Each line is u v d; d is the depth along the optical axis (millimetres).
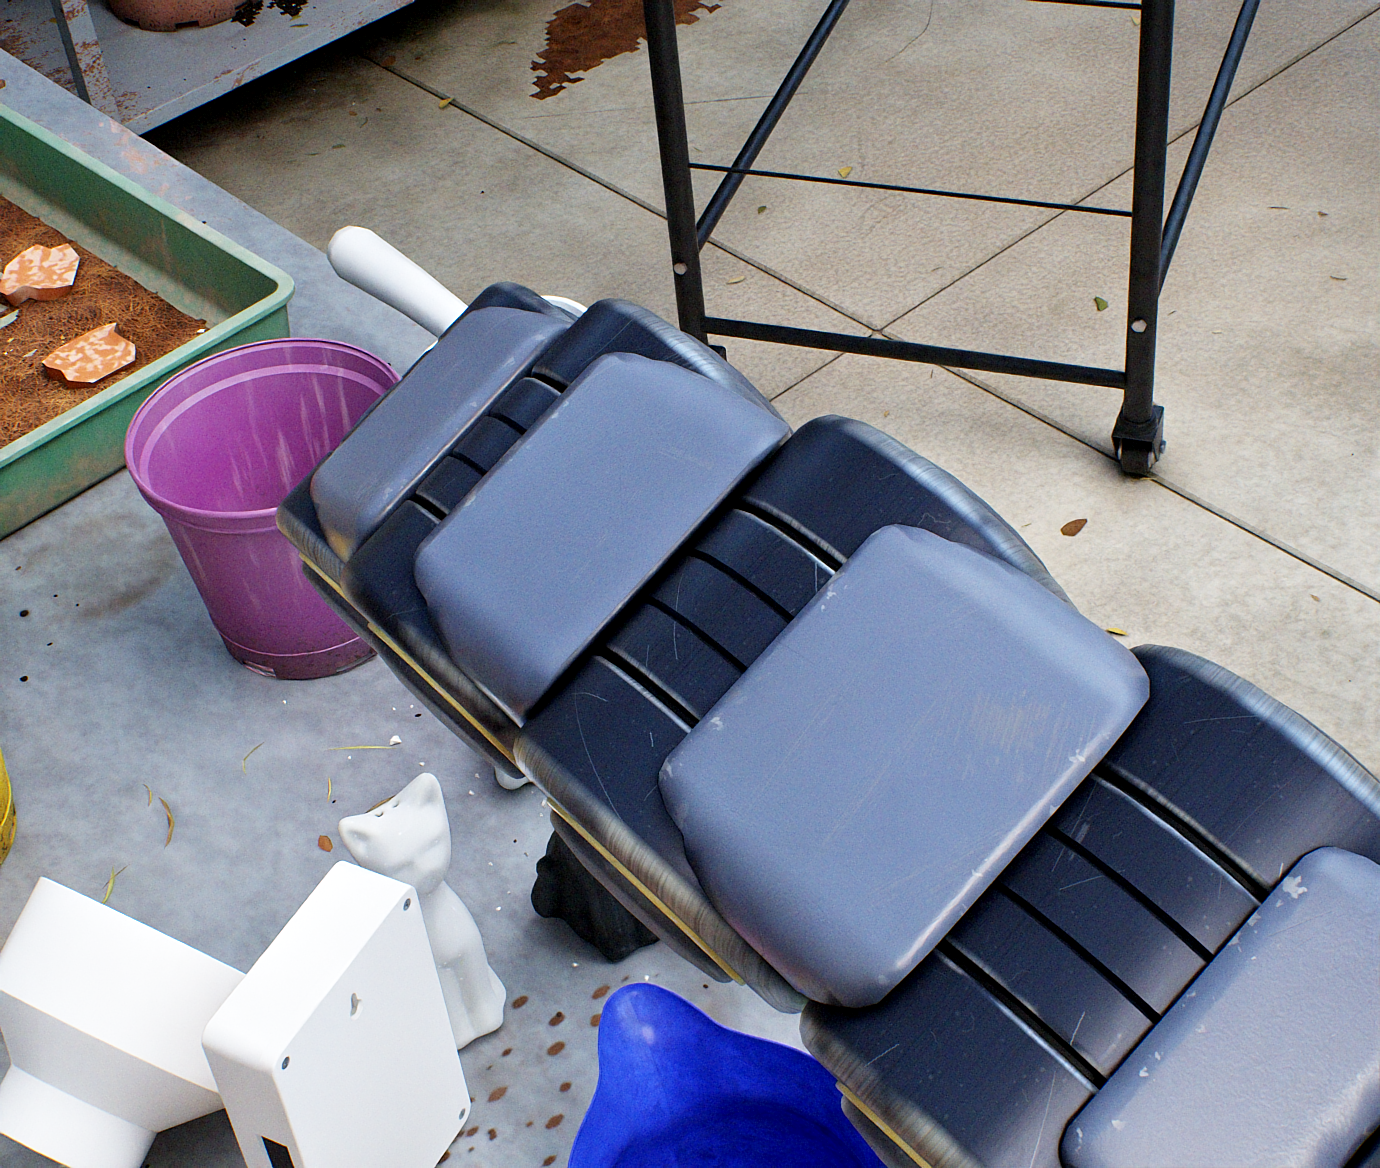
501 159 2975
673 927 282
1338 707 2124
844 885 259
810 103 3009
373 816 792
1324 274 2627
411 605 318
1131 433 2321
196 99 2902
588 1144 672
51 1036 767
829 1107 685
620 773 275
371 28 3270
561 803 280
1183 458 2408
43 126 1385
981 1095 245
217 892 915
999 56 3055
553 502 309
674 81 2243
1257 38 3030
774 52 3117
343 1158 746
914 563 273
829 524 281
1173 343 2557
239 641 994
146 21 3006
